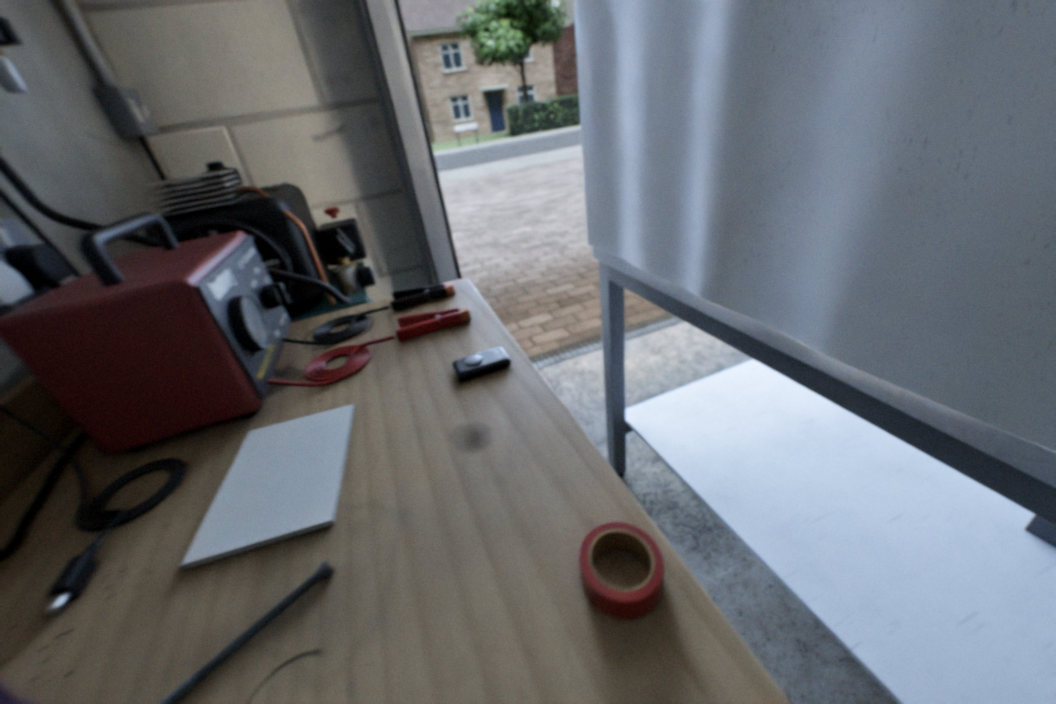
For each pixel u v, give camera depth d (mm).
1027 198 291
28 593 292
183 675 231
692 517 1121
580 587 242
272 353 506
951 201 329
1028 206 292
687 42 525
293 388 487
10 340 339
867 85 358
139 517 341
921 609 674
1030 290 304
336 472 345
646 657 208
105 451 401
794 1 395
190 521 330
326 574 266
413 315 582
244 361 421
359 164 1077
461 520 294
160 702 216
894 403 423
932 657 620
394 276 1235
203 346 391
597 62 709
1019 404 331
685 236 632
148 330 369
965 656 615
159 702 221
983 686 584
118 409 389
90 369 367
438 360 496
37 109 614
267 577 277
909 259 366
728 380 1248
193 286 372
